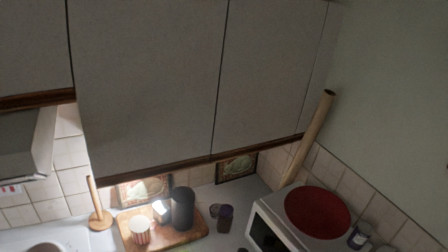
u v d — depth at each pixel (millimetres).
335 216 935
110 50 559
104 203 1145
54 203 1002
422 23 628
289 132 1057
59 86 535
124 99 638
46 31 463
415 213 724
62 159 931
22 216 941
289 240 866
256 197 1387
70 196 1030
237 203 1332
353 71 887
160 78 661
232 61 745
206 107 783
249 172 1528
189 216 1050
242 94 828
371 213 880
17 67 463
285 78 888
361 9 803
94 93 589
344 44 899
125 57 586
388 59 755
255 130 945
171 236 1063
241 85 807
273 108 934
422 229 696
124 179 771
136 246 988
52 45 484
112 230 1069
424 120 676
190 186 1380
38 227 984
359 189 923
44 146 524
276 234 922
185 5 593
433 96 640
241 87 811
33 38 455
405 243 752
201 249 1063
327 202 991
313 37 855
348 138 953
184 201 1123
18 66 463
